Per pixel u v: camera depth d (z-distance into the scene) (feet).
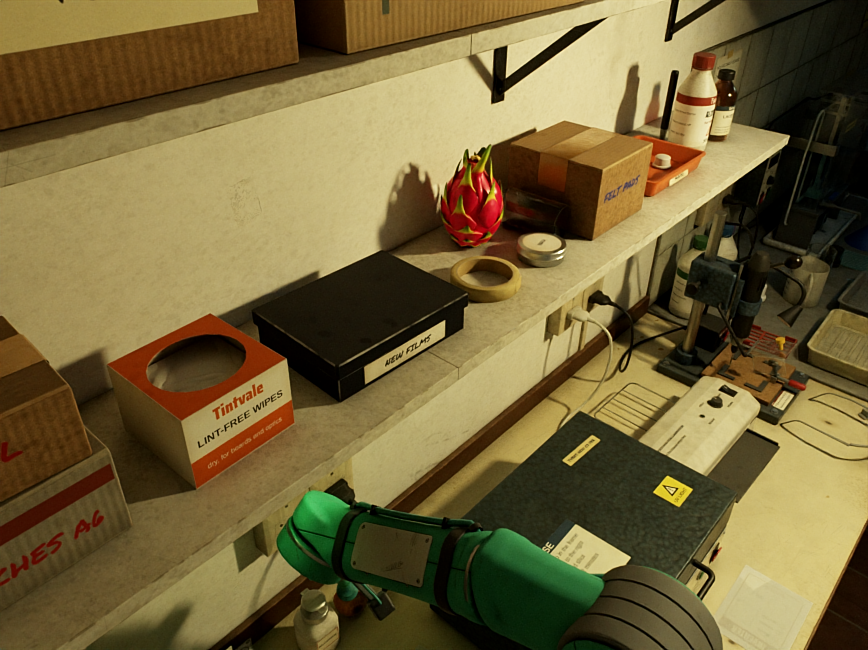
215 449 2.098
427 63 1.888
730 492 3.815
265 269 2.824
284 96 1.585
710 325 5.594
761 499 4.453
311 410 2.395
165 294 2.518
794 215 7.152
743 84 5.983
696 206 3.870
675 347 5.807
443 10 1.940
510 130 3.738
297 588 3.735
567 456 4.032
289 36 1.645
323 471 2.208
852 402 5.240
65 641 1.695
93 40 1.336
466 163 3.176
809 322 6.125
